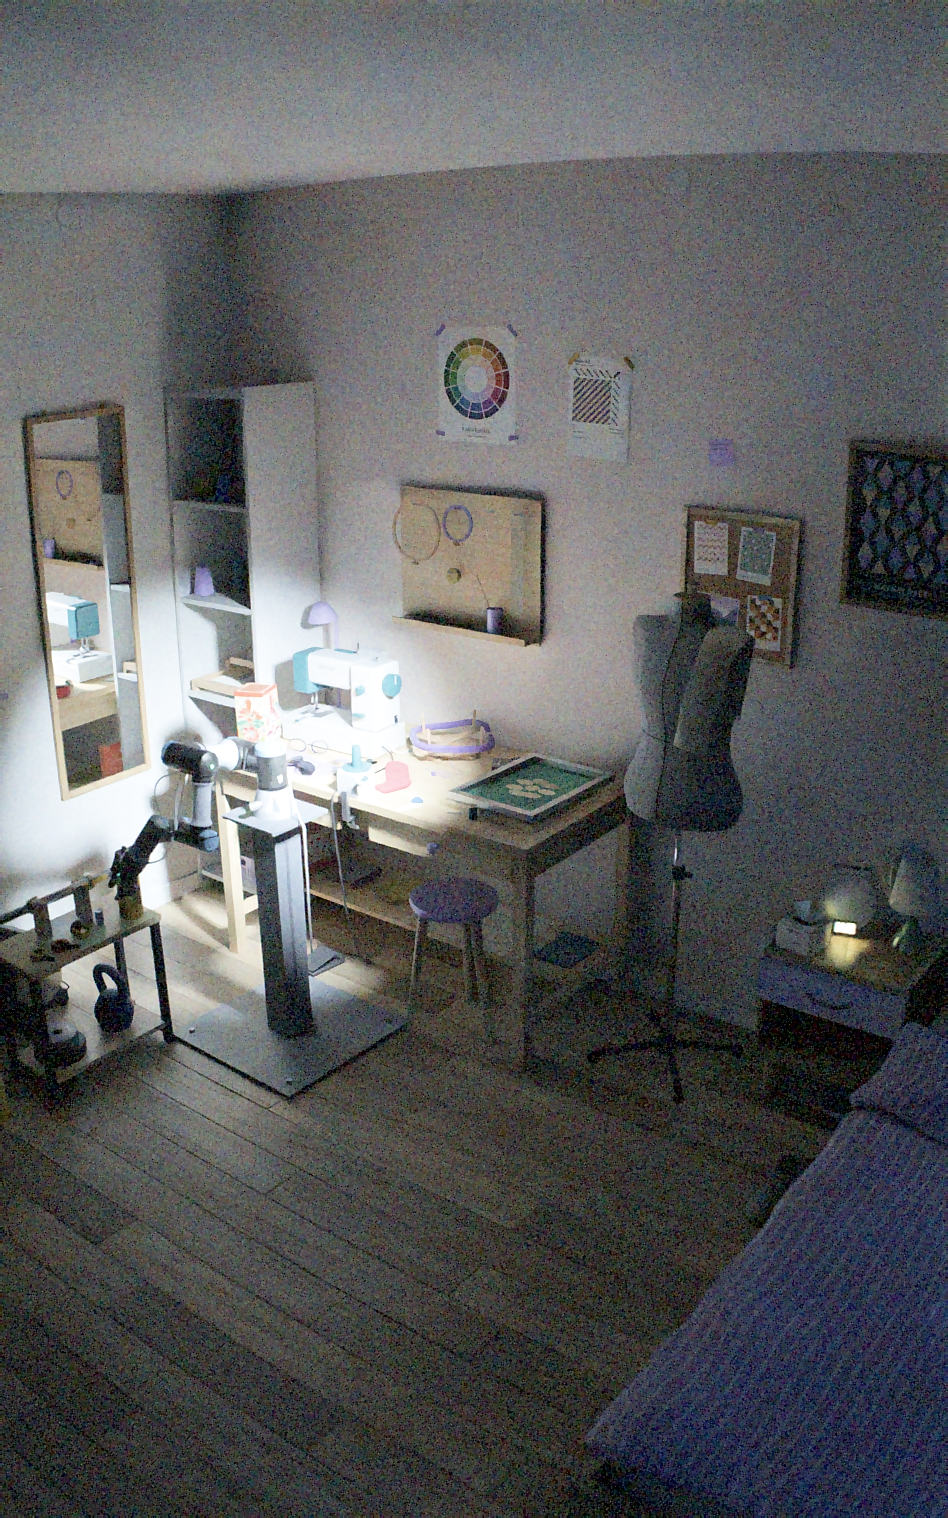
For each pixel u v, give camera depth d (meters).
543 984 4.220
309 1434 2.445
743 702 3.639
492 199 3.642
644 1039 3.896
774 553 3.436
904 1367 1.992
